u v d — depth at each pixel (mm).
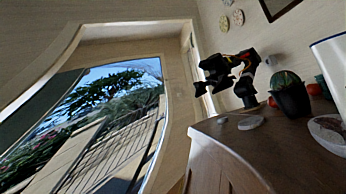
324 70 232
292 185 225
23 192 5126
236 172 314
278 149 280
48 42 1497
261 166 266
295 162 244
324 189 210
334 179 213
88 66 2718
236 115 656
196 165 581
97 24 1675
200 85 614
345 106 197
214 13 1827
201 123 693
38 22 1565
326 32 731
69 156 5283
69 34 1539
